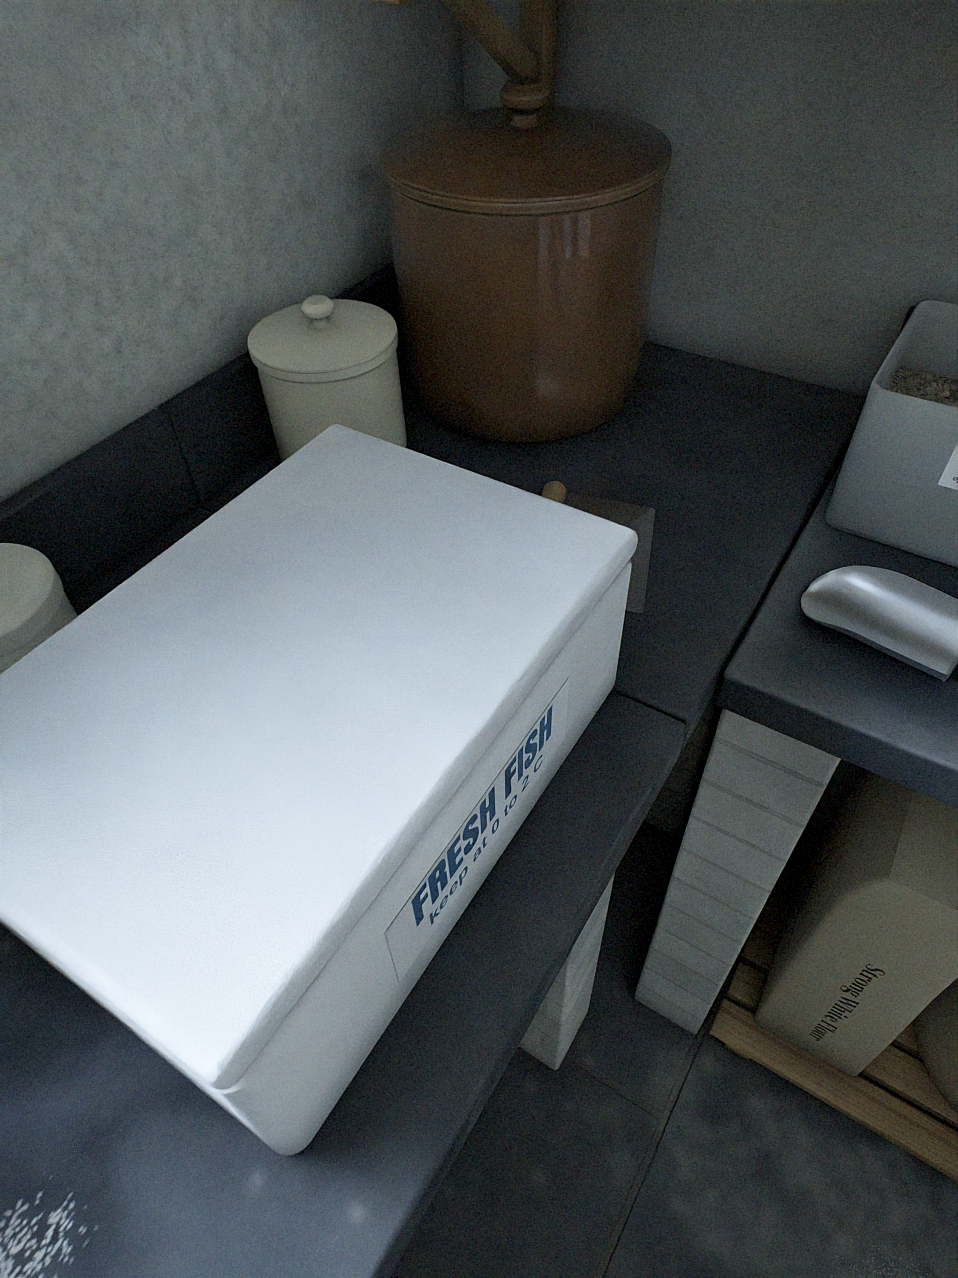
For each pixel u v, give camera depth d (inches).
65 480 27.19
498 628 18.99
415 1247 44.67
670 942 44.93
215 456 32.49
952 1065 45.10
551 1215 45.46
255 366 32.48
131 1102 18.15
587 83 35.12
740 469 33.51
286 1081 14.87
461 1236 44.94
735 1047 49.23
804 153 32.40
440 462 23.62
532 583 20.00
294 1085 15.28
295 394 29.12
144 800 16.08
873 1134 47.67
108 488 28.75
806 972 42.63
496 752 18.03
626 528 21.35
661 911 43.27
